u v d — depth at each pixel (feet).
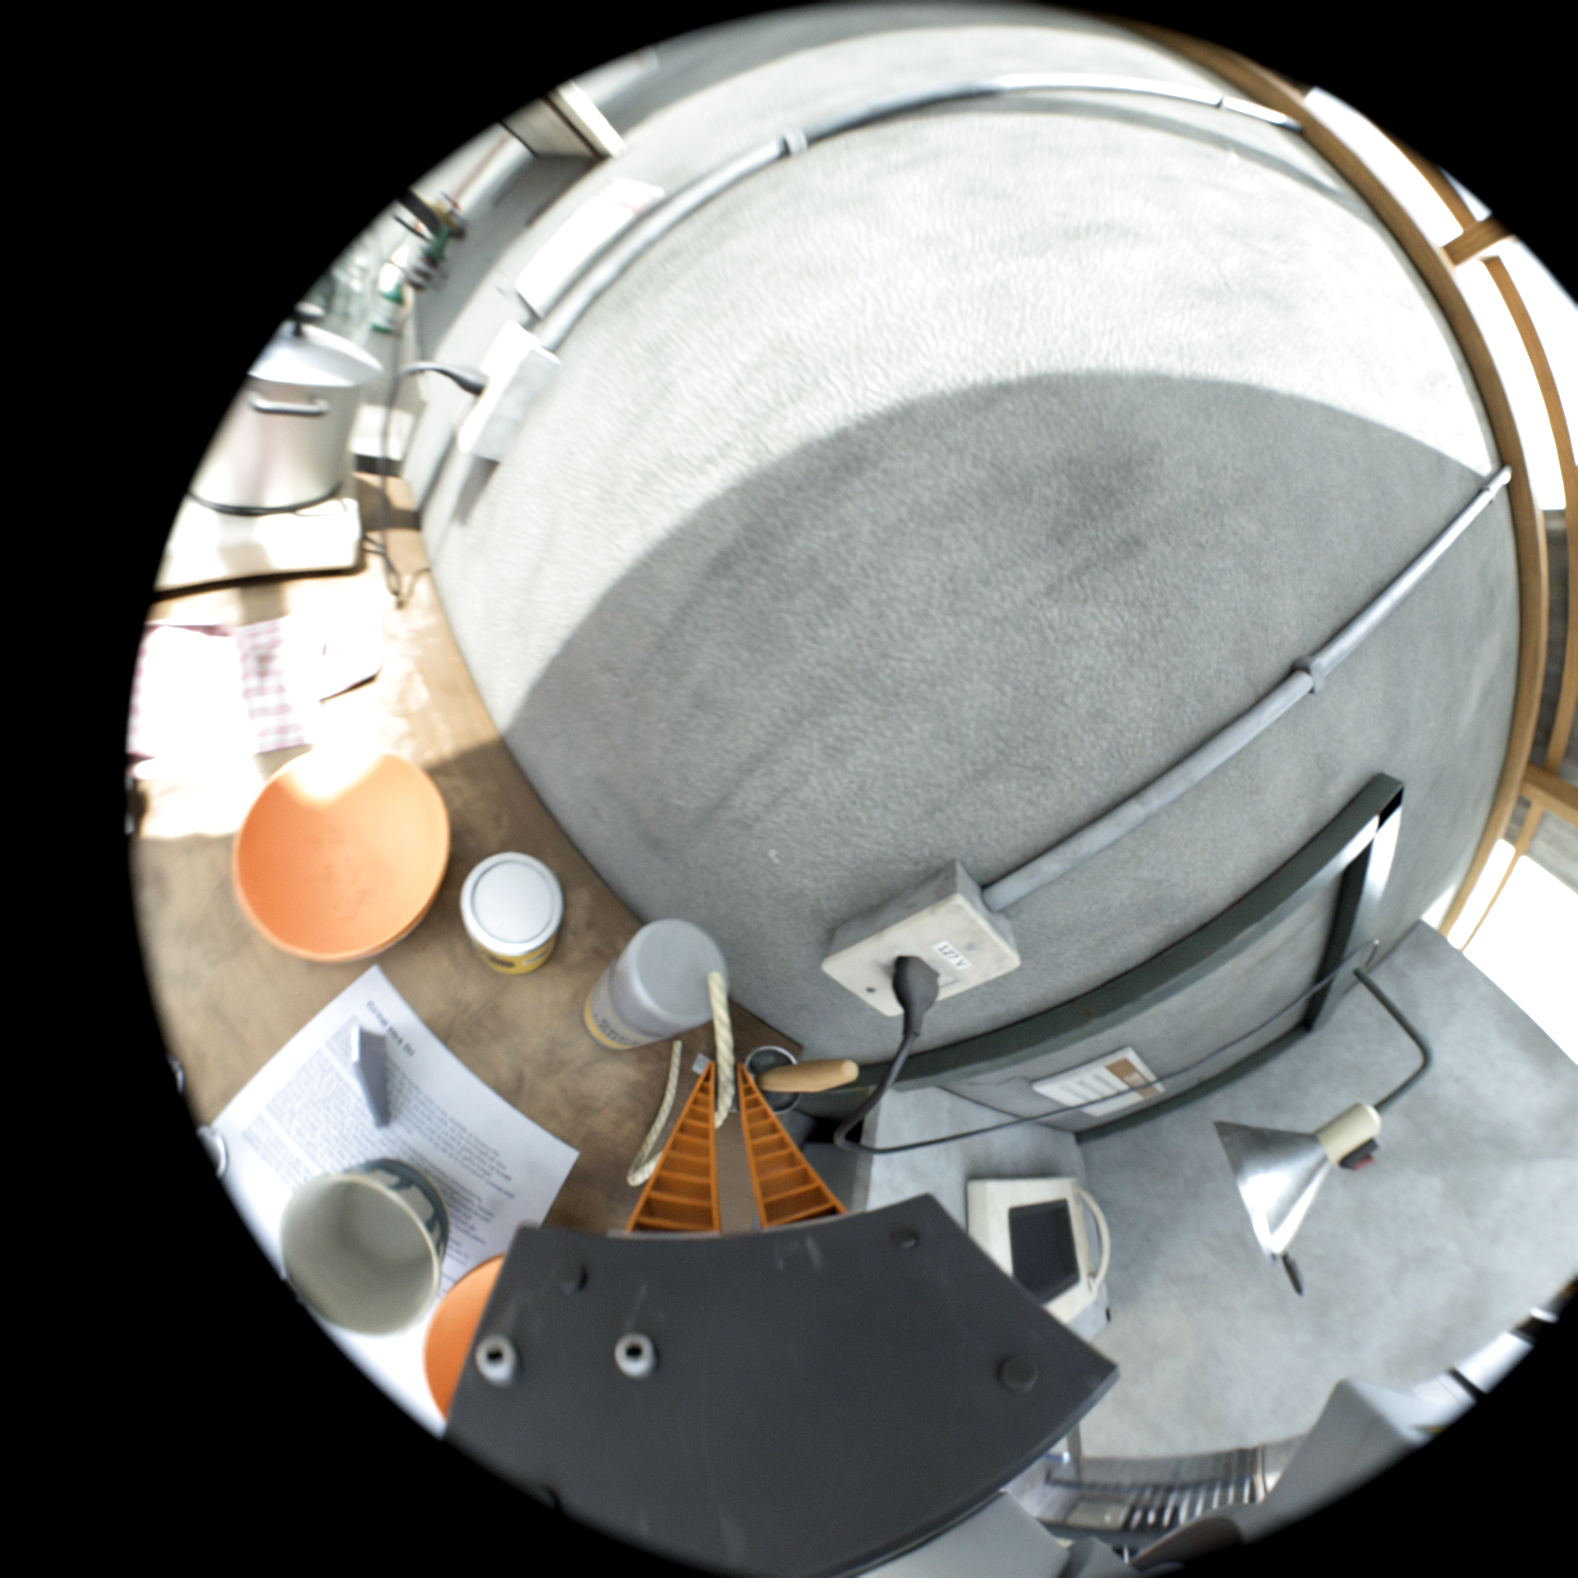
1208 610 0.479
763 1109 0.320
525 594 0.437
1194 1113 1.465
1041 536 0.458
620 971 0.379
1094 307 0.202
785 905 0.793
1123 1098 1.370
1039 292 0.198
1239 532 0.397
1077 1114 1.555
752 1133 0.273
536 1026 0.403
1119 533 0.441
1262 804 0.640
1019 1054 0.883
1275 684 0.519
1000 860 0.715
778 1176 0.208
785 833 0.706
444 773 0.385
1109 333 0.234
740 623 0.527
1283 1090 1.126
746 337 0.242
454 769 0.419
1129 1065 1.133
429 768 0.338
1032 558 0.476
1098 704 0.575
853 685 0.578
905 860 0.722
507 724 0.594
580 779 0.669
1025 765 0.629
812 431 0.372
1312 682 0.454
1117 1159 1.523
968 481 0.421
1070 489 0.414
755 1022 1.029
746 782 0.659
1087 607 0.505
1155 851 0.700
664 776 0.659
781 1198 0.178
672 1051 0.703
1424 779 0.552
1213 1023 1.097
